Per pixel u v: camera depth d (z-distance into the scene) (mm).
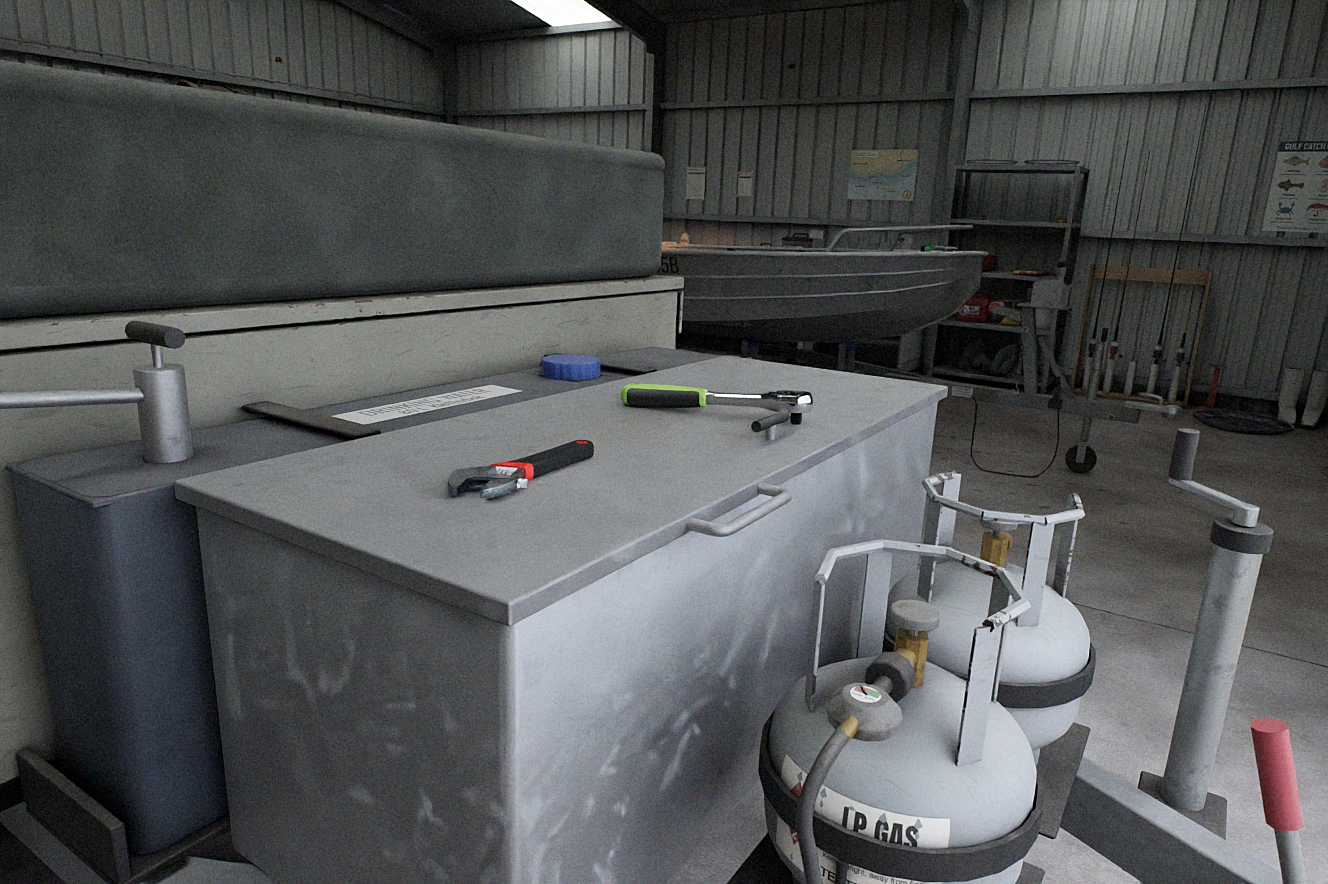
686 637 854
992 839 762
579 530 743
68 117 949
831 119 7669
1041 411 6113
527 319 1575
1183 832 1033
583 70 9001
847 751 789
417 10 9209
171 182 1043
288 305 1177
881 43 7307
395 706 718
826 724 820
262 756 860
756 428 1039
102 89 971
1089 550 3494
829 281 4625
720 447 1028
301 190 1183
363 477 862
